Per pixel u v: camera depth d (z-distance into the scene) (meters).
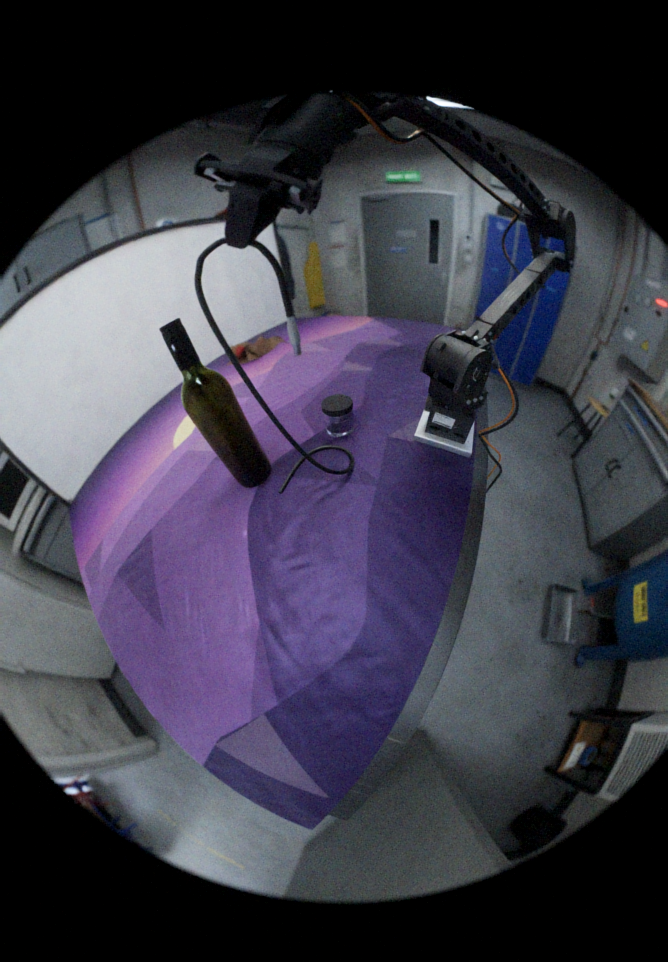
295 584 0.276
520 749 0.343
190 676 0.198
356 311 2.280
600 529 0.740
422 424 0.409
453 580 0.261
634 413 0.480
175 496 0.385
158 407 0.689
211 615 0.253
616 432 0.660
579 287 0.696
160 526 0.346
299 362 0.683
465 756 0.412
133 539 0.333
